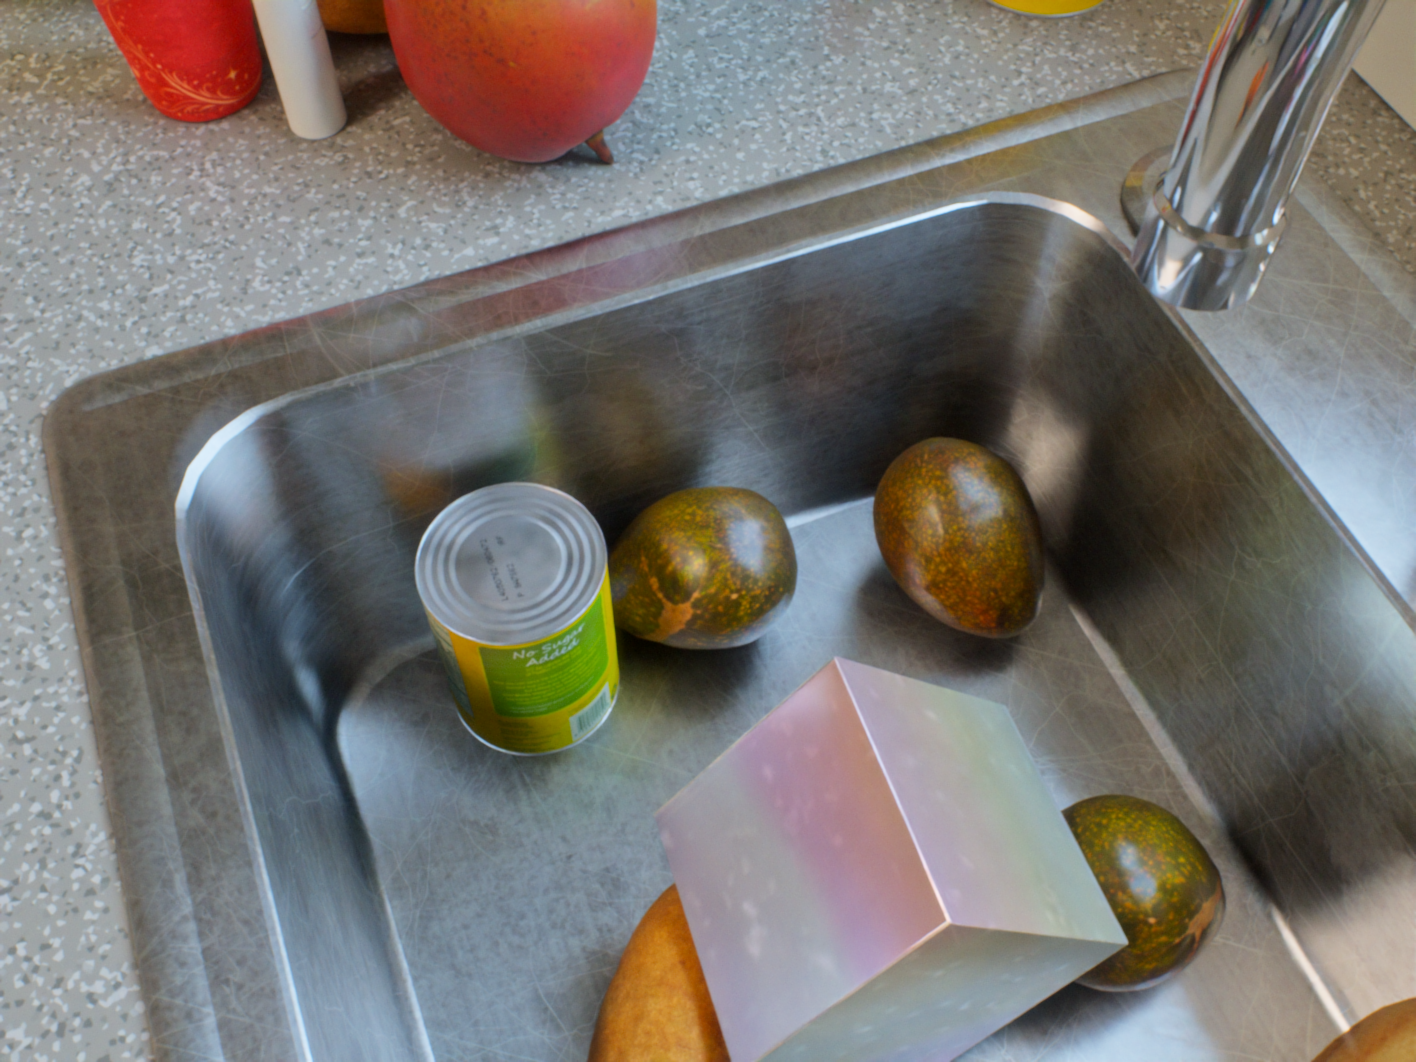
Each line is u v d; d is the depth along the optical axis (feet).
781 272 1.895
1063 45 2.123
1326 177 1.967
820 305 1.973
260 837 1.437
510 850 2.001
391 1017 1.780
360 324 1.793
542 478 2.017
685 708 2.126
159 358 1.757
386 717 2.115
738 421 2.091
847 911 1.532
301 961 1.413
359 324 1.792
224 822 1.426
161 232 1.895
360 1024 1.580
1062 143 1.991
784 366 2.039
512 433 1.925
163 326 1.803
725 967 1.637
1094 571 2.168
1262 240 0.872
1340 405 1.732
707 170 1.968
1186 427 1.853
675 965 1.694
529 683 1.904
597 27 1.740
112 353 1.777
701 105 2.043
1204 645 1.949
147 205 1.923
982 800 1.648
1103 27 2.147
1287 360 1.772
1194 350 1.794
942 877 1.481
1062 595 2.240
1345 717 1.714
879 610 2.223
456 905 1.957
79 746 1.479
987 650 2.184
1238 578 1.837
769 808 1.651
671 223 1.892
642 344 1.895
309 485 1.846
